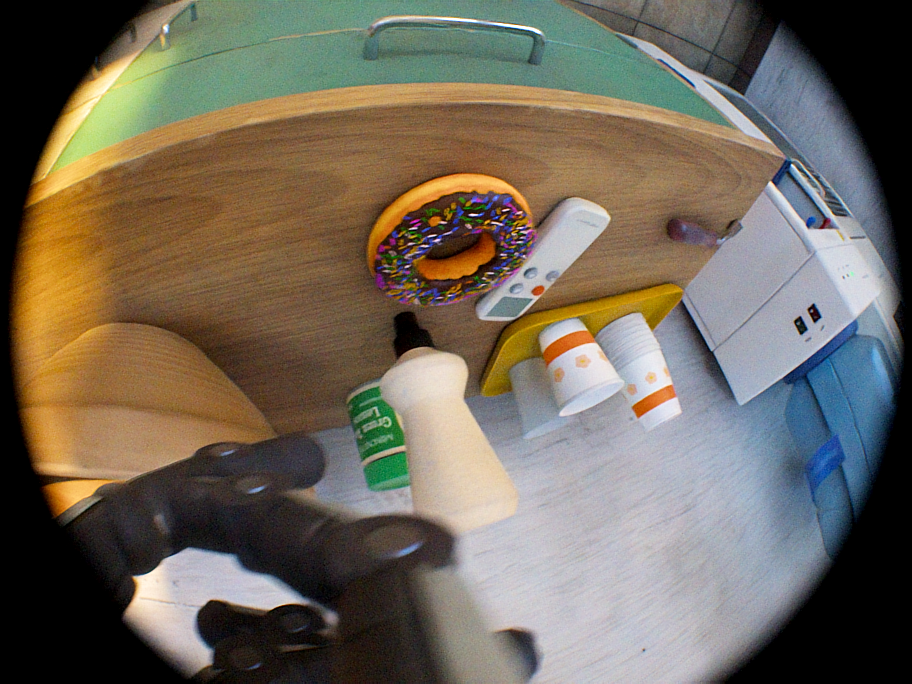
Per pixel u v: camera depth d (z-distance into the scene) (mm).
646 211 310
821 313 408
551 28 368
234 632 59
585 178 256
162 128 144
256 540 52
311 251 236
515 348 459
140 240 172
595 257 350
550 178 247
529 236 240
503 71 249
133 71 220
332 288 273
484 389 524
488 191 208
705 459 580
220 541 56
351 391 423
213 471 71
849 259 433
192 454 153
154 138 139
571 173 248
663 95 307
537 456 550
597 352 406
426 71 229
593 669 376
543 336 436
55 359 148
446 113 184
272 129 158
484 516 229
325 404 435
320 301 281
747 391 574
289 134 164
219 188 172
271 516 54
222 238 199
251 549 52
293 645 58
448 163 214
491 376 511
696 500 537
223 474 73
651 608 433
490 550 468
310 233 224
